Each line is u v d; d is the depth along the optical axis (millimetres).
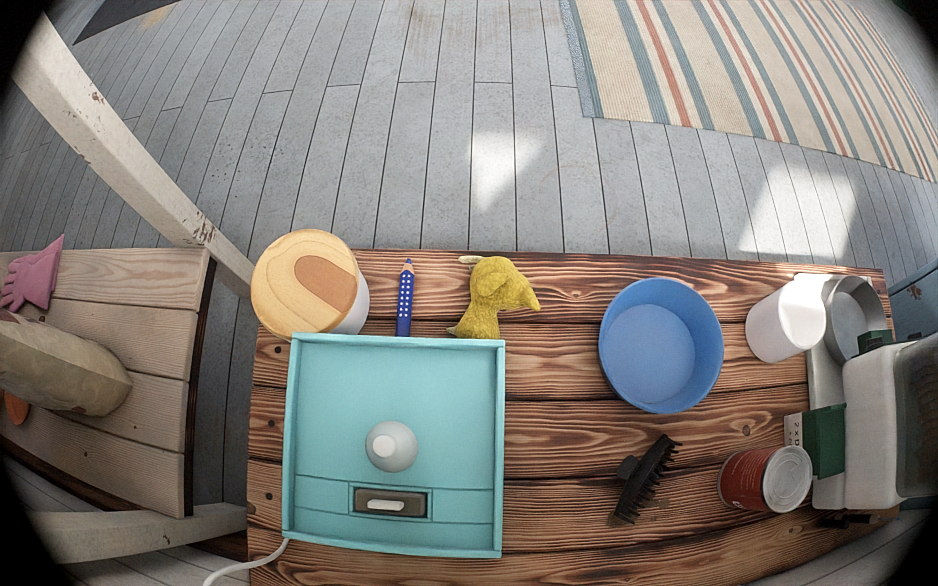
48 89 251
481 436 399
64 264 591
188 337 557
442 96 1011
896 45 1356
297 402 405
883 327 498
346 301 460
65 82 264
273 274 469
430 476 386
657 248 885
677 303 533
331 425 399
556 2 1157
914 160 1038
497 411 392
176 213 519
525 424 509
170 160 959
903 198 974
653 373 521
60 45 239
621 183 936
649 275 574
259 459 491
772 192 945
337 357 422
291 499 366
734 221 913
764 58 1124
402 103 1003
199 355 599
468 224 896
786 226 914
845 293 551
